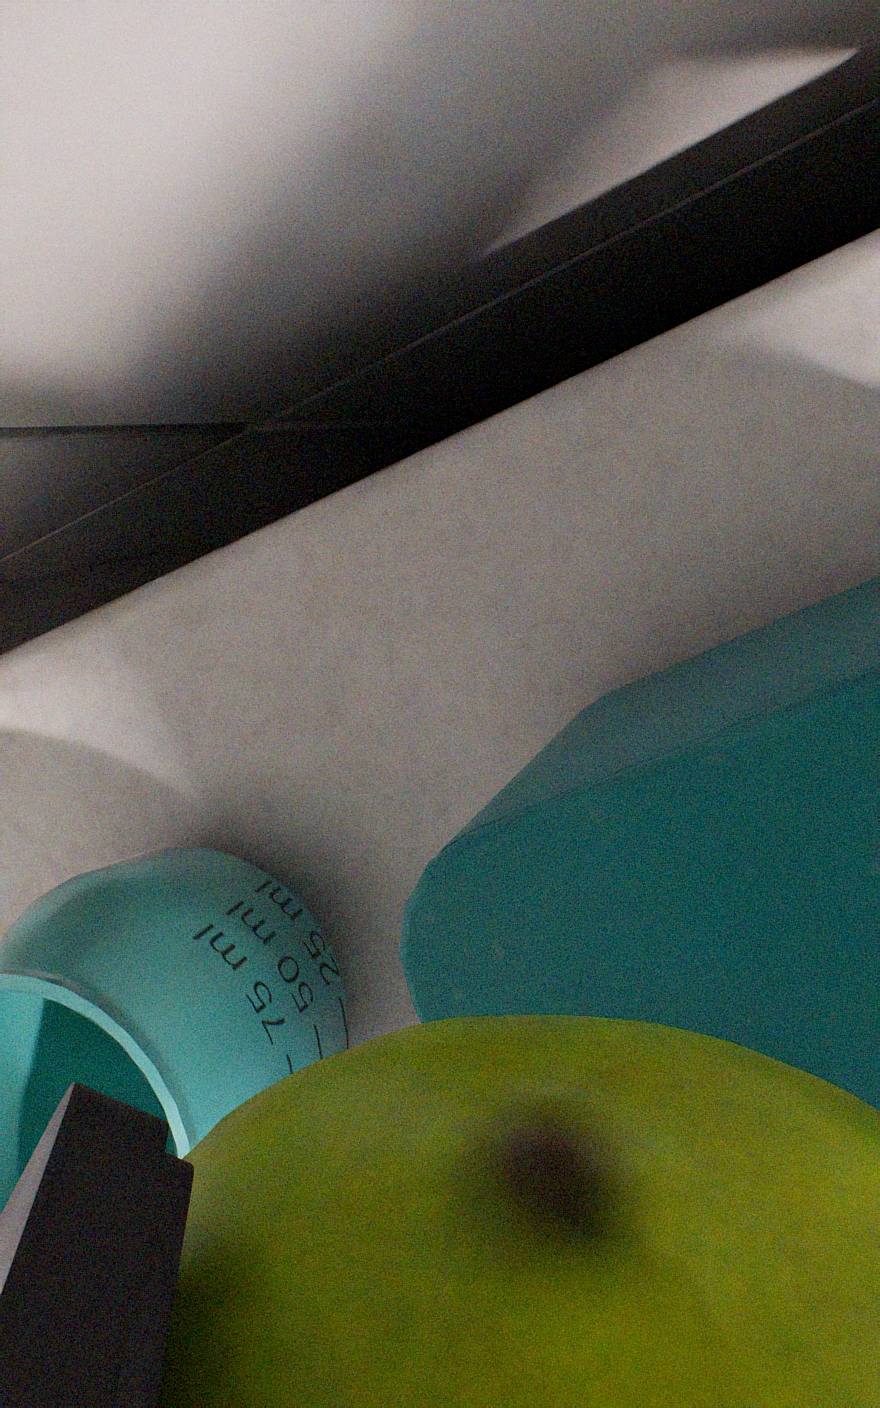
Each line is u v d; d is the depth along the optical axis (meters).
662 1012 0.137
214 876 0.225
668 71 0.194
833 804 0.126
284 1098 0.072
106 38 0.119
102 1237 0.051
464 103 0.172
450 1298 0.056
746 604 0.208
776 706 0.130
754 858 0.130
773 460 0.202
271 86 0.143
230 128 0.149
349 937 0.248
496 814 0.147
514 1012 0.143
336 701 0.238
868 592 0.182
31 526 0.337
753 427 0.202
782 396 0.200
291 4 0.127
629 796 0.133
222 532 0.522
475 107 0.175
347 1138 0.066
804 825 0.127
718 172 0.270
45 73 0.121
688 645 0.213
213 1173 0.068
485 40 0.155
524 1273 0.056
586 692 0.221
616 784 0.134
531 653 0.223
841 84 0.243
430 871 0.143
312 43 0.137
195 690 0.249
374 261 0.228
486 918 0.142
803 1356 0.056
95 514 0.361
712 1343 0.055
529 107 0.184
